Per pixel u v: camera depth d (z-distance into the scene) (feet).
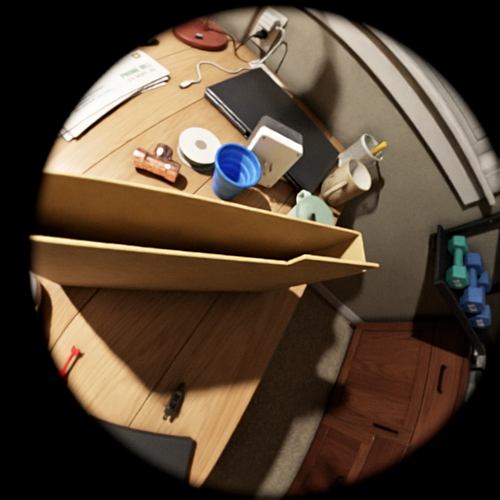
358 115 1.860
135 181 1.044
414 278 3.019
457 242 1.970
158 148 1.052
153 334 0.926
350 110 1.861
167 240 0.694
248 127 1.423
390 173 2.116
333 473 2.779
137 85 1.121
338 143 2.112
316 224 0.621
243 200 1.354
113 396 0.776
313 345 4.284
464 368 2.431
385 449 2.520
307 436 3.701
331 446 3.180
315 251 0.902
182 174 1.187
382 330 4.052
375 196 2.399
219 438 0.939
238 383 1.060
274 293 1.301
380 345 3.877
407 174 2.030
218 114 1.425
